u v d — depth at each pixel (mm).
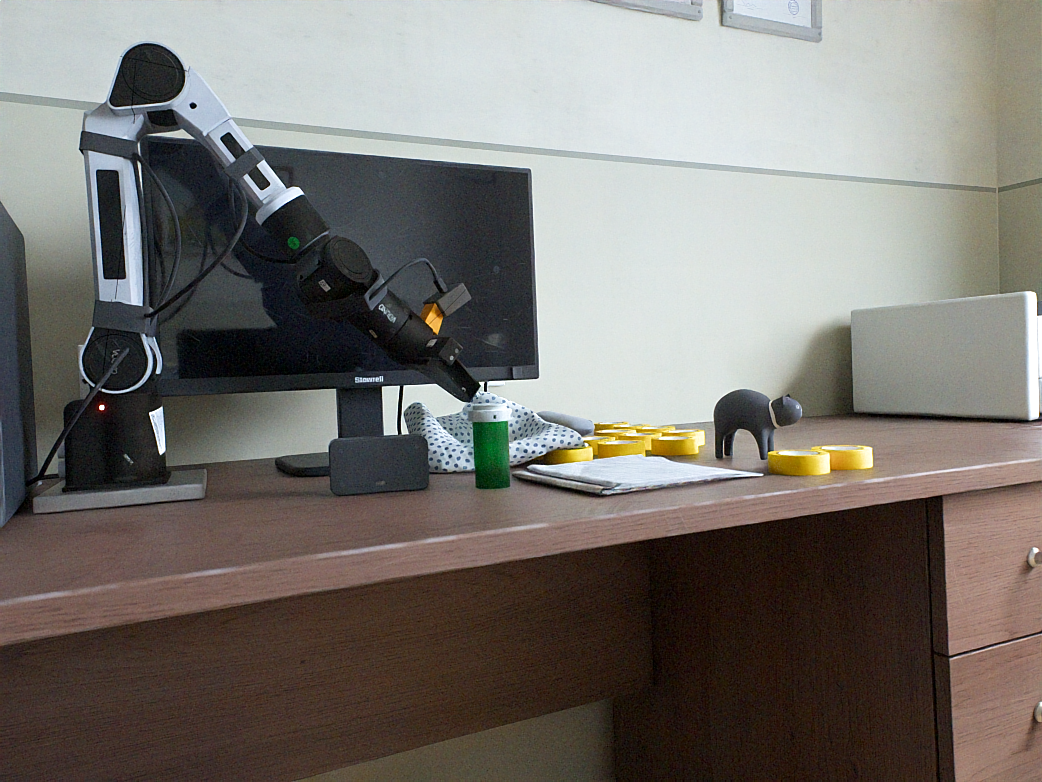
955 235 1909
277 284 992
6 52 1077
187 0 1172
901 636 883
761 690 1083
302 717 1060
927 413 1531
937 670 849
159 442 836
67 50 1107
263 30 1218
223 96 1193
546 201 1430
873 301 1792
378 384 1049
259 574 515
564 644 1233
